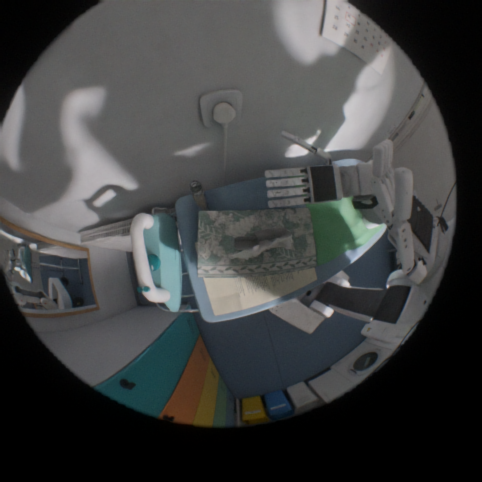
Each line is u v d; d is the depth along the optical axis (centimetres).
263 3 5.1
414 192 13.5
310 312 62.1
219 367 68.1
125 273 98.0
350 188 22.6
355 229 35.0
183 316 72.1
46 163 15.9
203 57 14.6
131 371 12.1
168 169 38.5
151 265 28.5
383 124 33.7
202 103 22.0
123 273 95.3
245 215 30.7
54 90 6.0
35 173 14.6
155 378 16.2
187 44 11.8
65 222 43.3
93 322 37.7
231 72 18.1
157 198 51.8
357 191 20.3
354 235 34.3
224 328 89.5
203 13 7.1
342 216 37.0
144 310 78.7
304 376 45.3
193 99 21.7
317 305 44.8
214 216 30.9
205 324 91.4
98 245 59.4
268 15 7.5
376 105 23.7
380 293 18.0
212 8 6.4
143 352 25.0
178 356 39.5
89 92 11.7
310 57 14.6
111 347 20.9
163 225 33.7
